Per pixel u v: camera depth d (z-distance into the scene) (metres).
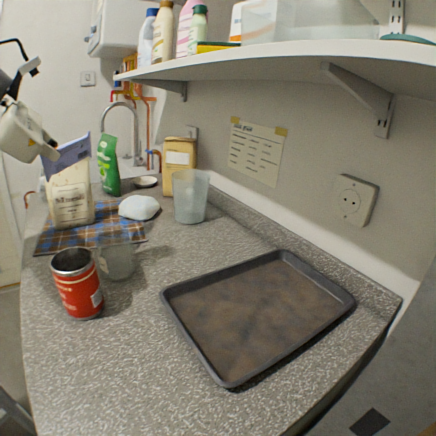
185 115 0.956
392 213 0.418
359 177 0.461
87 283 0.368
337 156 0.491
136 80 0.794
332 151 0.498
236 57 0.316
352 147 0.459
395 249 0.423
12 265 1.449
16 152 0.277
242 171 0.745
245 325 0.423
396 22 0.306
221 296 0.485
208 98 0.812
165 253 0.600
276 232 0.657
